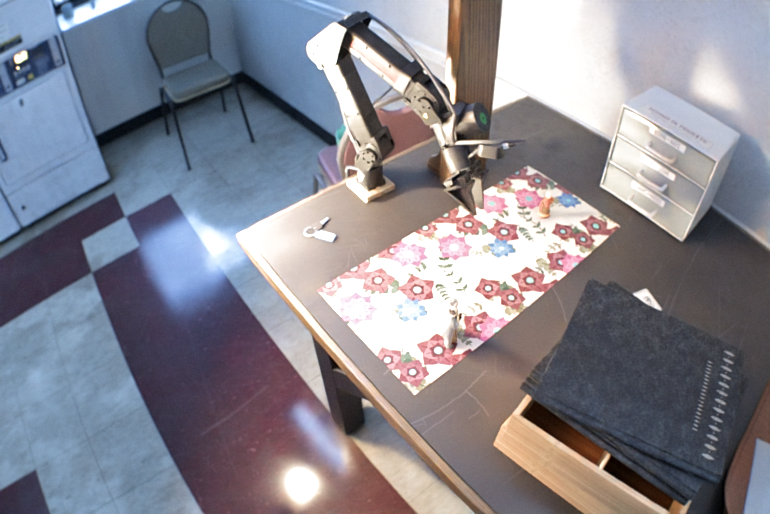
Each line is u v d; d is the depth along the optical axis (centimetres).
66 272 229.7
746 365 81.9
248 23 311.2
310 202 119.4
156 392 182.7
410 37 191.8
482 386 84.2
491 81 108.0
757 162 100.6
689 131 96.8
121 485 153.3
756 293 94.9
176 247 240.6
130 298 217.3
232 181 276.8
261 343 200.3
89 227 254.2
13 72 199.0
